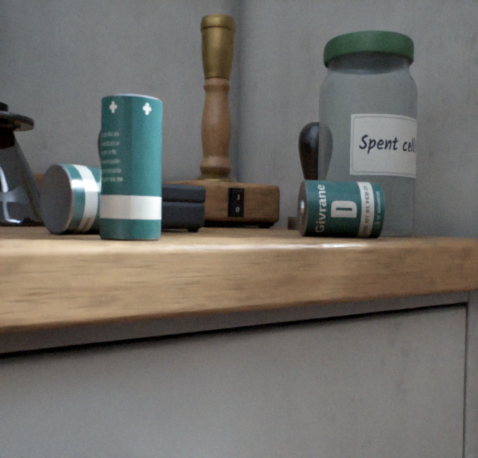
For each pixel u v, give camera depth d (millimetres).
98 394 276
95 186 331
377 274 357
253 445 331
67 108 701
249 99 823
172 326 299
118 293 257
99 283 252
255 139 809
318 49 695
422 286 383
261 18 799
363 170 459
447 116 538
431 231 552
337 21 667
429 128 555
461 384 448
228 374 320
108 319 255
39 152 683
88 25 714
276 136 767
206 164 630
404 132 464
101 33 724
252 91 816
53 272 240
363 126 459
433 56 552
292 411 348
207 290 285
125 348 284
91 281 250
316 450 360
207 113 631
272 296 309
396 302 402
